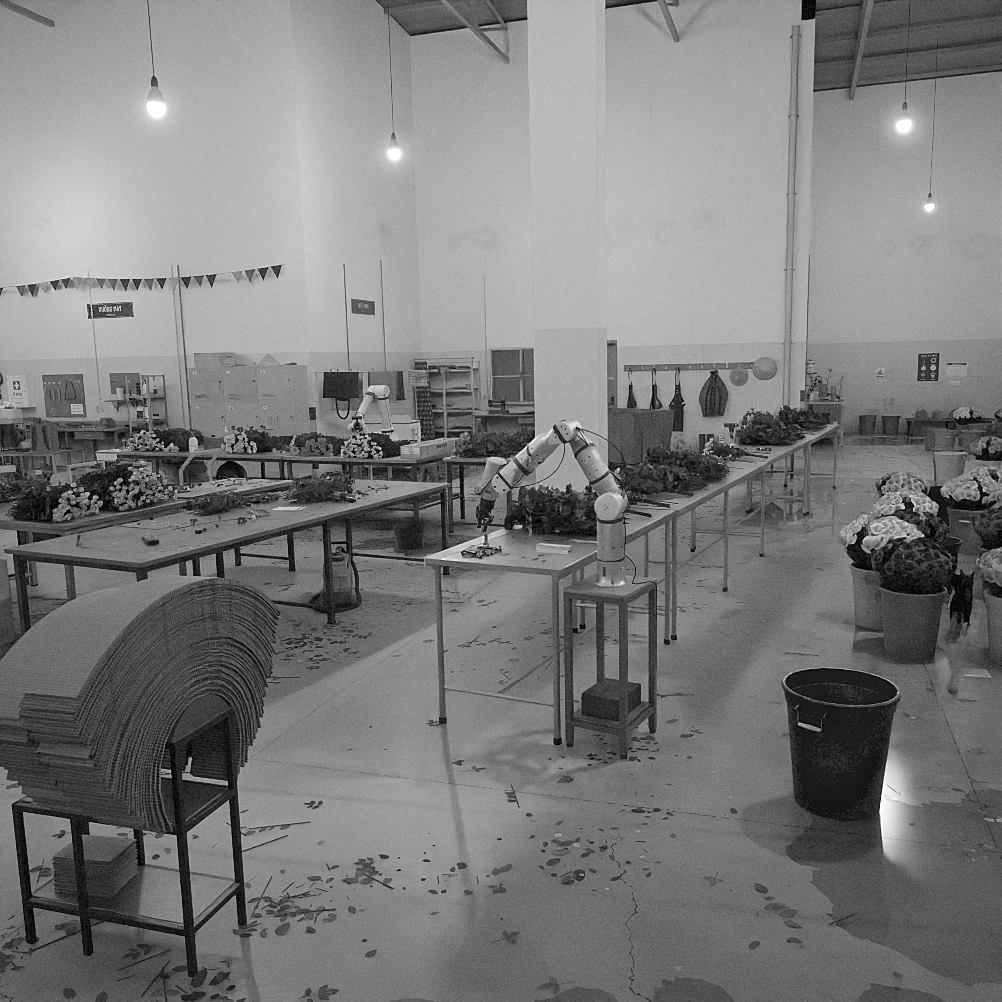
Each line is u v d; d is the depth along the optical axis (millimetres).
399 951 2852
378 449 9852
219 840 3548
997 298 19636
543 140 8583
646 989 2655
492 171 17249
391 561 8468
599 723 4590
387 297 16685
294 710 4864
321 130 14276
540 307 8836
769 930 2913
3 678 2474
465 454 9980
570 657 4240
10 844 3561
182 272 14562
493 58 16920
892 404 20577
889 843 3410
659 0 14060
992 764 4039
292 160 13700
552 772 4059
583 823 3607
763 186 15869
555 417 8960
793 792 3822
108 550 5250
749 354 16366
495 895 3137
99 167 14721
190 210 14347
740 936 2886
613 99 16394
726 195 16072
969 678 5099
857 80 19587
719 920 2970
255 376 13950
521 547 4703
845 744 3499
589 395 8824
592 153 8467
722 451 8566
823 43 17487
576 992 2649
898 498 7257
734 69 15722
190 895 2728
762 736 4388
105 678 2398
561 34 8387
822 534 9239
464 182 17444
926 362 20237
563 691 5044
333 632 6264
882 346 20455
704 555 8398
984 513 6570
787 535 9231
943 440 16106
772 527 9677
